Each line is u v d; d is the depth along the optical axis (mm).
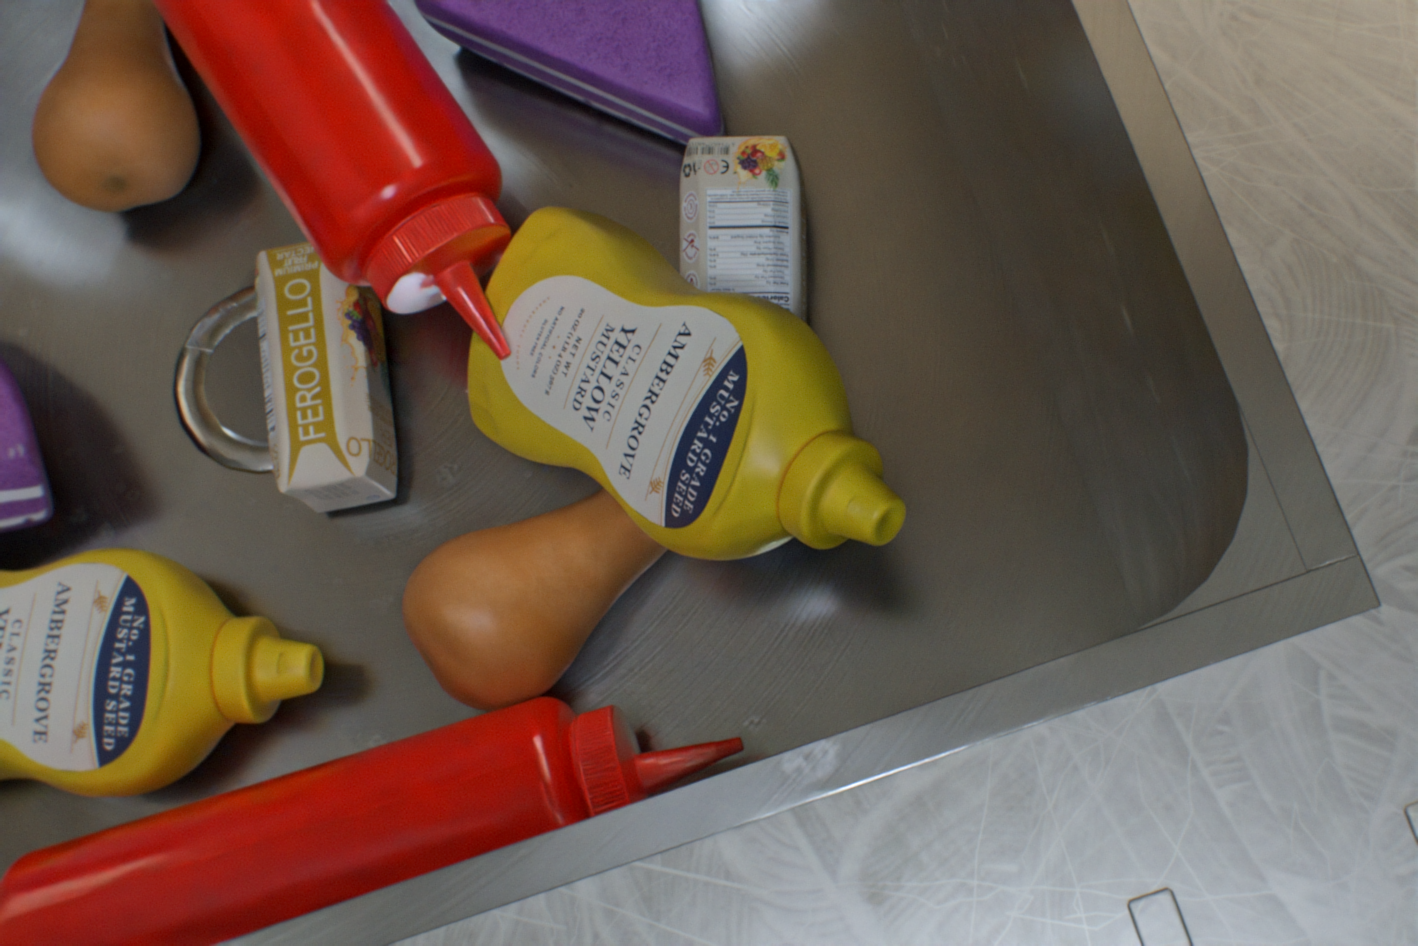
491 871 377
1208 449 432
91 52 710
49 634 660
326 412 673
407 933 376
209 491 724
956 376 702
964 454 695
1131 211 424
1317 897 359
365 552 711
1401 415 379
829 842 372
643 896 373
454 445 717
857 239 719
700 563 696
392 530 712
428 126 638
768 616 689
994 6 515
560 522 663
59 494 730
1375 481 377
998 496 690
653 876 374
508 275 661
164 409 734
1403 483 376
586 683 690
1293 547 375
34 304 751
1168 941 359
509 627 635
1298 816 363
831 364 616
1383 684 367
